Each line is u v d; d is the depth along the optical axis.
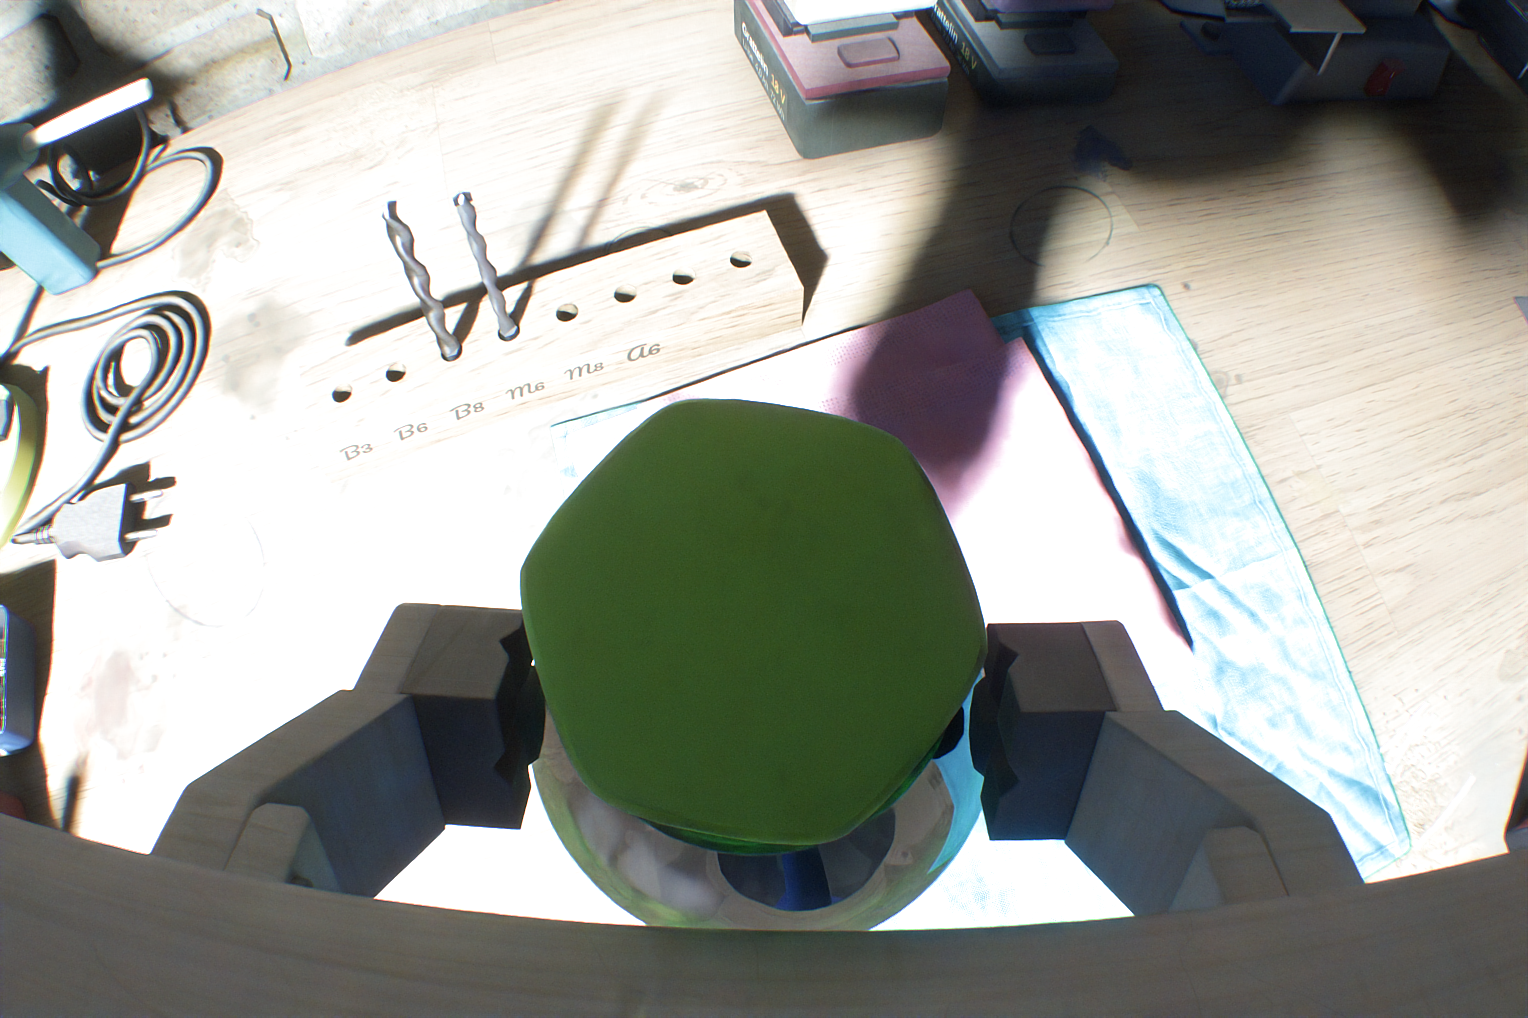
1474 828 0.318
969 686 0.055
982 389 0.385
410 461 0.376
